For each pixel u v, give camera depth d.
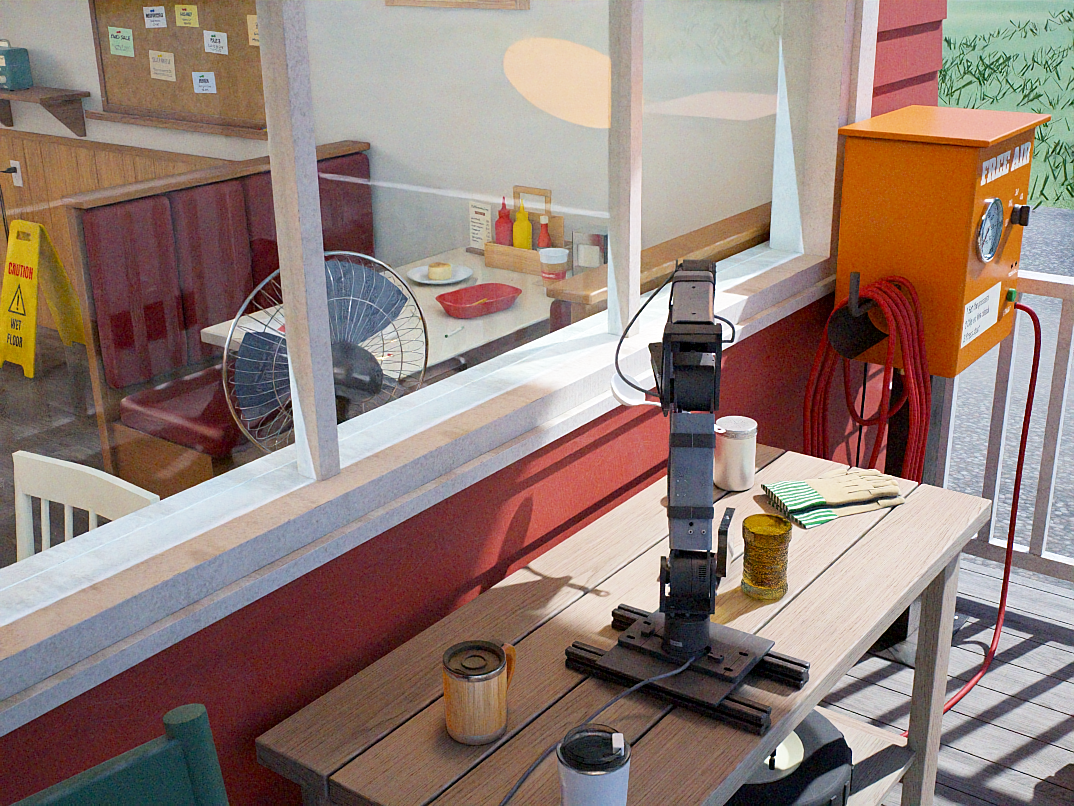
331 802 1.768
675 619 1.785
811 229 3.025
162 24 4.871
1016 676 3.138
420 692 1.807
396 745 1.692
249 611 1.702
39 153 5.627
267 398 2.360
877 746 2.491
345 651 1.874
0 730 1.417
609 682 1.822
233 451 3.573
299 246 1.734
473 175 4.186
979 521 2.322
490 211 4.048
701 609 1.783
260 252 4.099
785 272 2.894
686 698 1.756
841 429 3.273
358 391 2.277
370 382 2.283
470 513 2.069
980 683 3.112
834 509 2.325
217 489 1.833
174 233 3.841
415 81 4.217
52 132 5.540
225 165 4.041
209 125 4.736
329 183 4.279
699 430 1.787
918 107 3.094
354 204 4.393
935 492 2.398
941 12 3.244
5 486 4.308
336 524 1.819
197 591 1.633
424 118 4.241
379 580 1.914
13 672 1.436
